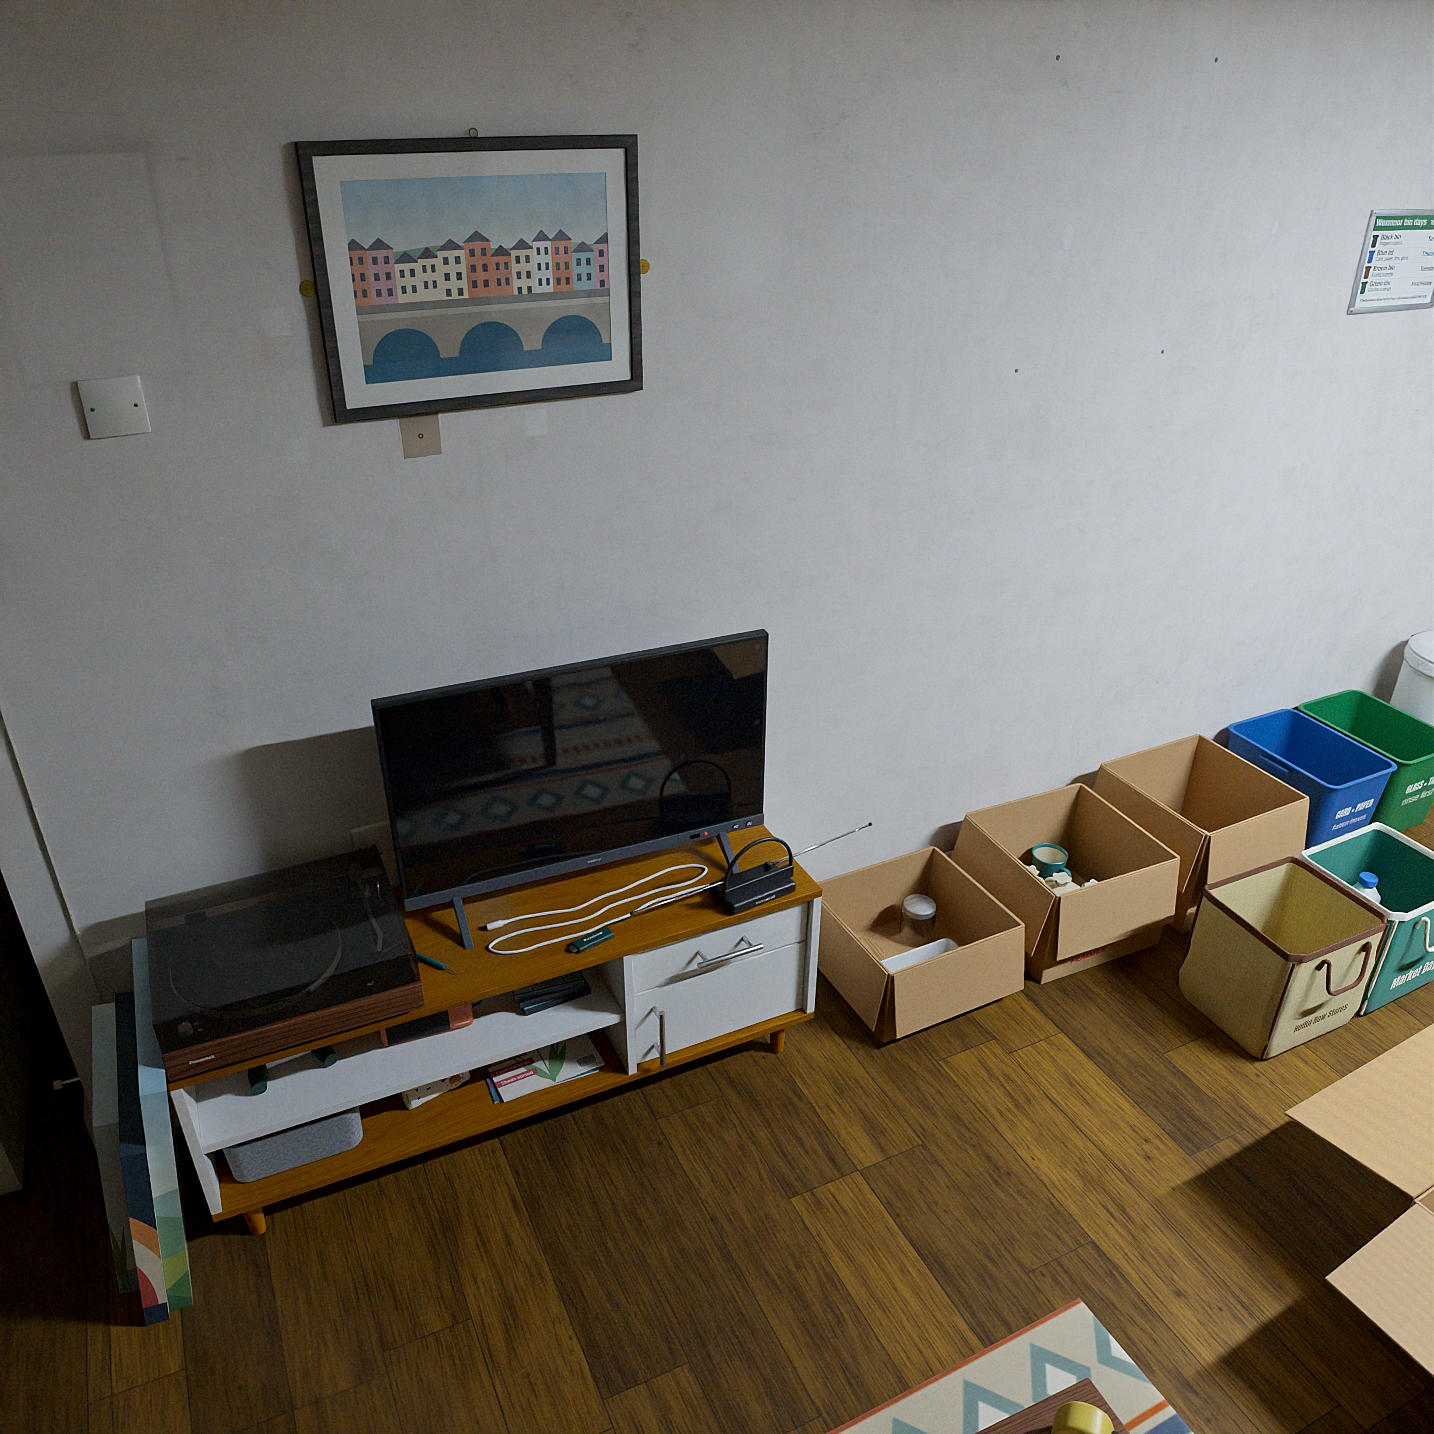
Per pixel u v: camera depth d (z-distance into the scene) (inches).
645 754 84.12
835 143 77.35
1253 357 103.52
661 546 85.48
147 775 76.03
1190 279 96.21
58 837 75.19
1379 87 95.92
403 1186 84.27
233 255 64.71
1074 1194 83.82
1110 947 105.81
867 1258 79.19
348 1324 74.47
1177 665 118.27
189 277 64.22
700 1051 89.88
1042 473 98.59
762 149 75.37
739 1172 85.66
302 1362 72.08
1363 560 124.60
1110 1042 97.50
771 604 92.23
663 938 82.64
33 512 66.02
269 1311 75.17
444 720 76.23
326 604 76.28
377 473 73.91
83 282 62.03
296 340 68.22
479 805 80.32
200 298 64.95
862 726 102.53
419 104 65.40
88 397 64.35
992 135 82.18
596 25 67.57
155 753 75.61
